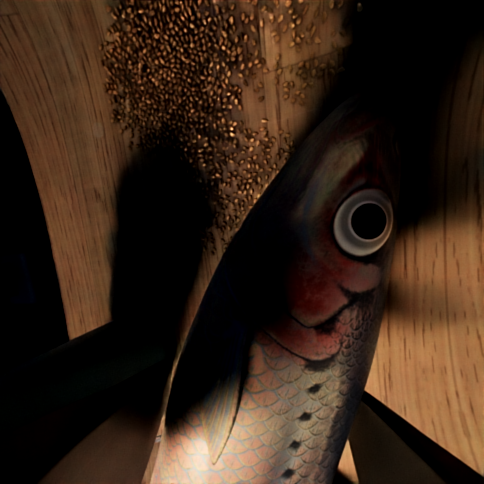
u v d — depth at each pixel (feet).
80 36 0.535
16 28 0.574
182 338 0.574
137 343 0.520
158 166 0.526
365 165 0.182
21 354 4.611
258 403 0.215
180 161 0.509
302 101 0.417
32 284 4.116
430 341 0.417
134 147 0.537
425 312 0.413
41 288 4.209
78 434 0.165
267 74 0.433
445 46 0.363
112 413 0.189
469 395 0.416
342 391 0.223
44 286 4.245
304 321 0.197
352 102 0.187
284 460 0.238
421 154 0.383
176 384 0.254
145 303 0.593
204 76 0.463
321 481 0.261
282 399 0.215
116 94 0.531
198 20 0.451
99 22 0.517
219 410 0.214
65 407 0.191
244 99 0.451
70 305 0.671
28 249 4.128
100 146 0.564
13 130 4.646
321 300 0.195
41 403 0.371
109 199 0.579
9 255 4.099
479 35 0.356
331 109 0.410
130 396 0.213
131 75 0.508
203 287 0.537
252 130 0.455
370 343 0.219
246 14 0.431
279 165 0.449
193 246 0.530
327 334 0.201
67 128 0.584
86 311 0.656
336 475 0.504
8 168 4.527
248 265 0.203
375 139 0.182
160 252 0.558
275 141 0.441
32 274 4.114
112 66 0.519
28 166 4.745
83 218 0.612
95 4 0.513
